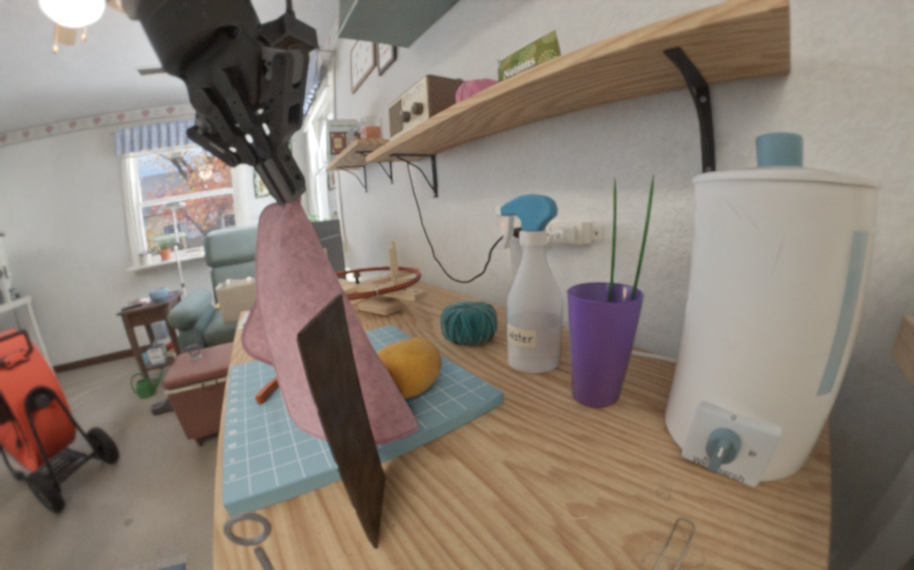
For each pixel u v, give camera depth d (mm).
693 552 129
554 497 205
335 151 1291
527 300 684
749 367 163
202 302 1583
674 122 352
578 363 309
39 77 816
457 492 221
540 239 380
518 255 681
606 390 298
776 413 148
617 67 292
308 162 2705
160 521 668
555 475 228
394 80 1004
